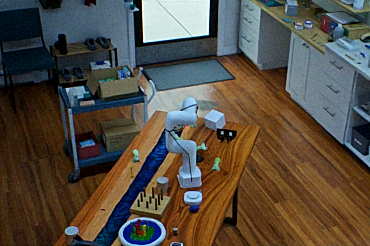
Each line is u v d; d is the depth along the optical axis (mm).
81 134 4881
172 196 3418
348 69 4993
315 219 4536
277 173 5019
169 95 6045
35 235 4120
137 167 3633
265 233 4350
